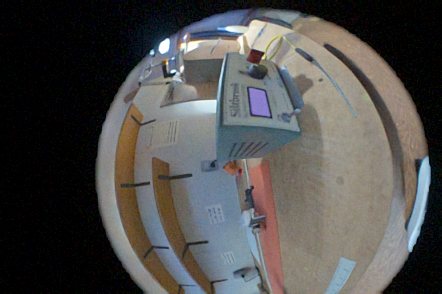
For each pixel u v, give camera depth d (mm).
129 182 252
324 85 77
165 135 461
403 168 198
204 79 299
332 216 102
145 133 364
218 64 241
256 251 472
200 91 346
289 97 128
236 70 92
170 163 484
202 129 592
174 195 484
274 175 219
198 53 156
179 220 478
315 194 127
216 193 613
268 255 314
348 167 81
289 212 184
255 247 473
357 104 53
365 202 63
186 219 503
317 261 116
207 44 162
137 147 329
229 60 87
